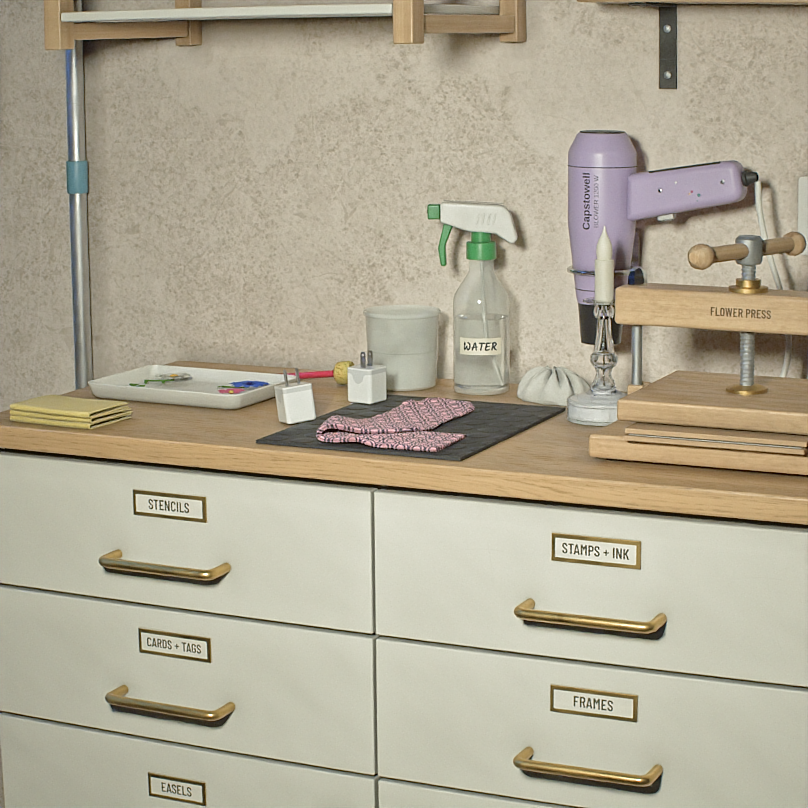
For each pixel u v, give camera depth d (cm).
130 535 206.1
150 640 207.1
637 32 218.8
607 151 211.6
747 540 178.0
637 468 185.8
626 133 214.1
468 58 227.8
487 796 194.0
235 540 200.8
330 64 235.3
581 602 185.9
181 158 246.0
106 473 206.1
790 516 174.3
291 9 202.8
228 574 201.8
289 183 240.3
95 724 212.3
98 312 255.1
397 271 236.2
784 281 216.6
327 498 195.5
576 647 186.9
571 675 187.6
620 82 220.6
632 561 182.8
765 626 178.6
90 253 254.1
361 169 235.9
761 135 214.9
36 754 216.6
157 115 246.5
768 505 175.0
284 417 207.2
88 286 252.6
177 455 200.2
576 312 227.6
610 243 205.5
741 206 217.2
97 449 204.2
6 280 260.4
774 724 179.7
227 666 203.8
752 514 175.8
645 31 218.4
